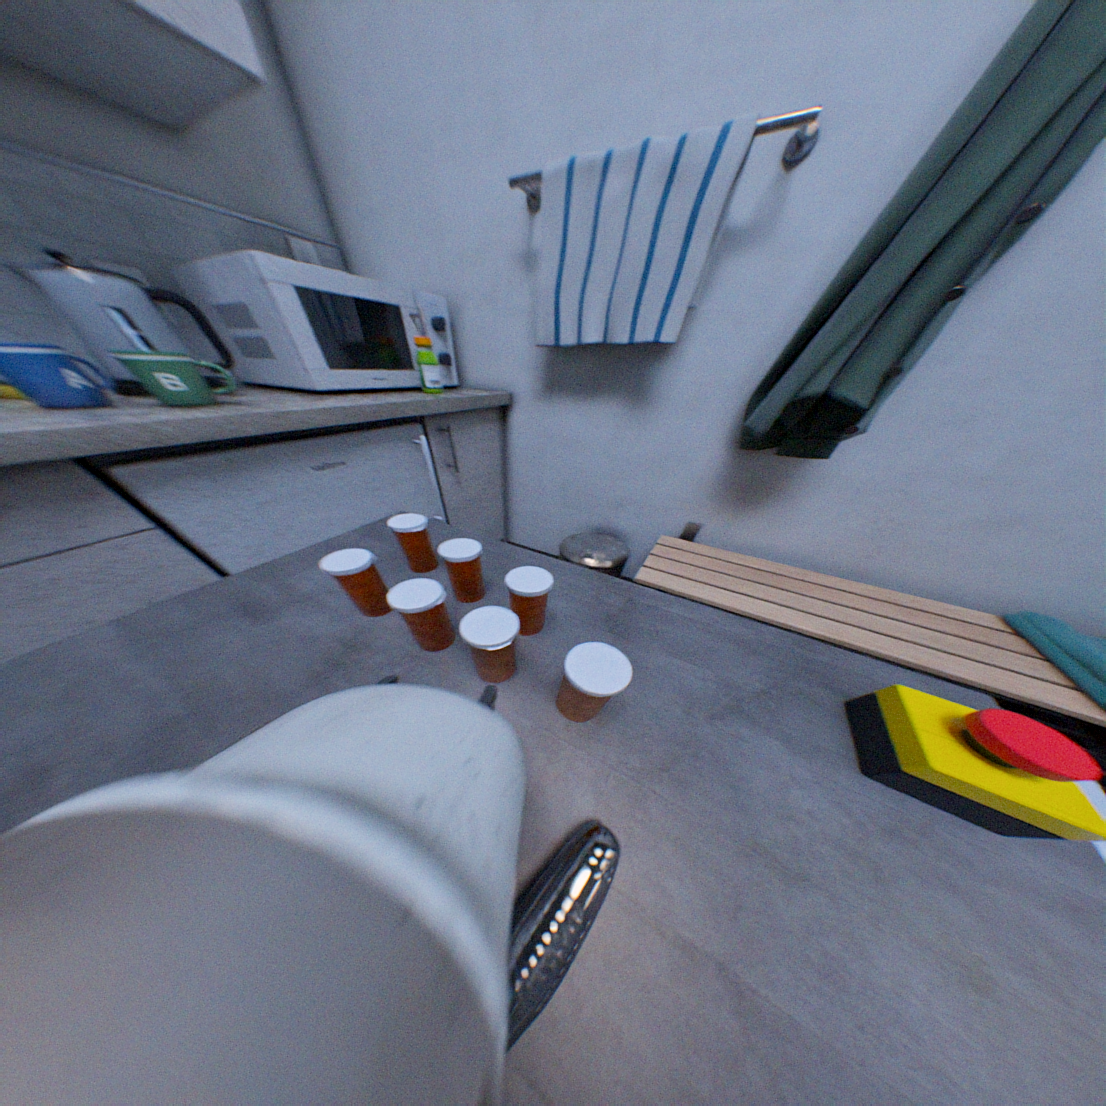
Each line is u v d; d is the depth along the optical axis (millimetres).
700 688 250
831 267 508
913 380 548
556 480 1084
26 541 366
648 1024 121
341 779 50
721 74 441
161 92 517
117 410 427
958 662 573
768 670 267
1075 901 154
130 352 408
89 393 431
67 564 399
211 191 667
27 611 390
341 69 627
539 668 261
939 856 167
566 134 545
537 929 126
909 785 183
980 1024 124
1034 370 484
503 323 812
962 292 377
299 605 316
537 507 1222
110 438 360
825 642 922
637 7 437
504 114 564
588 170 513
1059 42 284
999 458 563
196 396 471
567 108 526
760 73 427
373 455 685
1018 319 461
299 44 631
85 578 418
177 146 612
